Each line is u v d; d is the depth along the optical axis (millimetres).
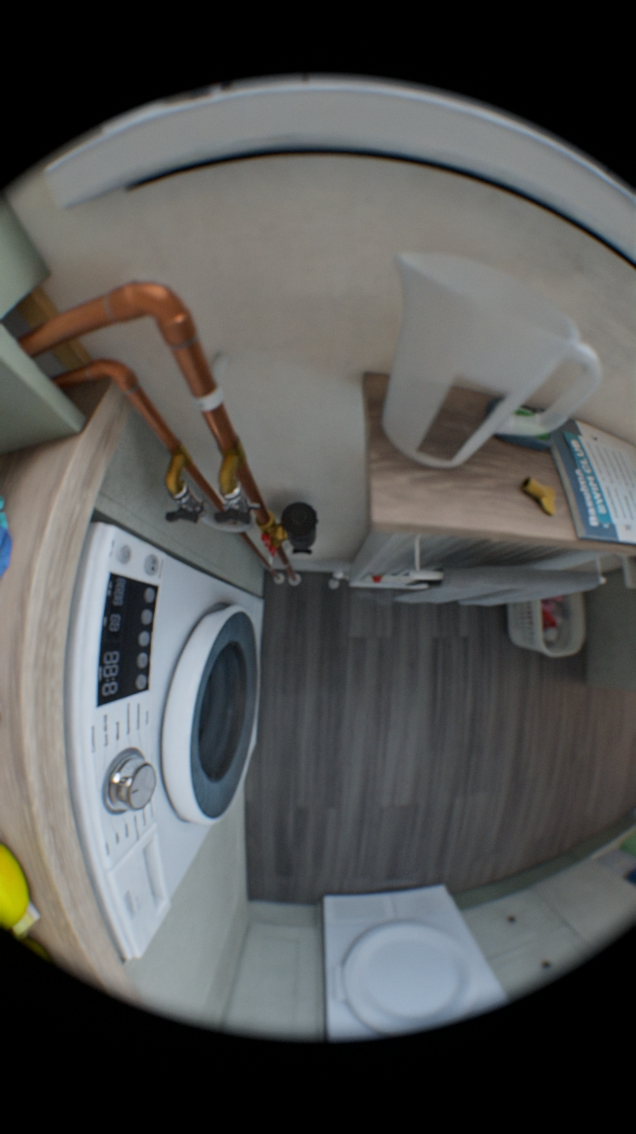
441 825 761
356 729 897
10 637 117
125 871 136
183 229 82
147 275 108
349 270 119
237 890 487
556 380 166
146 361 185
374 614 1016
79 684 173
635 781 687
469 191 53
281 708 918
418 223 81
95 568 202
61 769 121
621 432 190
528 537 170
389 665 964
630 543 162
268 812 793
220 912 337
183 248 95
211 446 327
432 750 866
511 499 174
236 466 266
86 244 69
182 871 244
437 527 169
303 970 287
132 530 273
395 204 72
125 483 249
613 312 83
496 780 809
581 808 701
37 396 113
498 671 947
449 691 932
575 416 198
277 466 376
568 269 74
